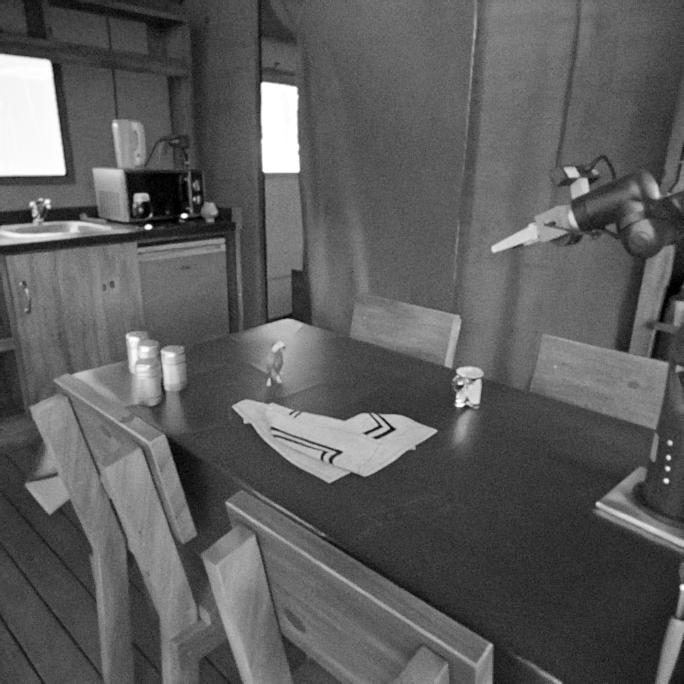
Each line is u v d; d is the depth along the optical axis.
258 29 2.948
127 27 3.145
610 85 1.891
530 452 1.087
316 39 2.731
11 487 2.289
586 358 1.399
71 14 2.929
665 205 1.029
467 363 2.537
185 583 1.069
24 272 2.397
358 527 0.858
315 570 0.660
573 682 0.611
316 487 0.961
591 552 0.816
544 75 2.031
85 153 3.139
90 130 3.129
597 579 0.764
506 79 2.133
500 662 0.661
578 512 0.907
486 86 2.189
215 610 1.104
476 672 0.525
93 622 1.647
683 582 0.549
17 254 2.375
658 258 1.886
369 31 2.478
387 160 2.604
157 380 1.241
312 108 2.800
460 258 2.438
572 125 2.020
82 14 2.970
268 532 0.703
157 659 1.531
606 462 1.057
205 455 1.050
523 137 2.141
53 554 1.918
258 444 1.098
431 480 0.988
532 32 2.035
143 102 3.309
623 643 0.665
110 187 2.993
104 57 2.814
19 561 1.883
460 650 0.536
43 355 2.535
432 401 1.303
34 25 2.669
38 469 1.425
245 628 0.753
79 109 3.063
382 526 0.863
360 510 0.901
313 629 0.737
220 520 1.046
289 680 0.860
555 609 0.712
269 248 4.275
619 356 1.347
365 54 2.516
